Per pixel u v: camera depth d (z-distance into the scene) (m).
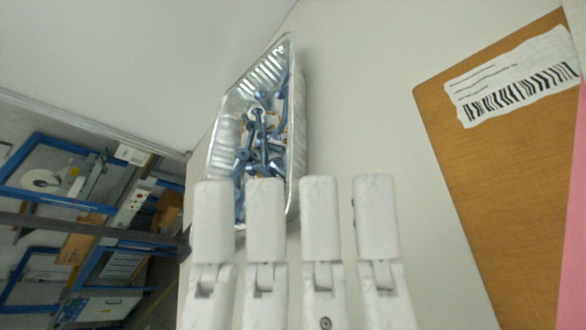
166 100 0.600
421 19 0.259
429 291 0.166
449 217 0.173
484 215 0.156
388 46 0.280
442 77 0.212
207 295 0.087
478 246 0.153
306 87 0.380
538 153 0.148
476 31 0.209
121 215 1.835
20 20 0.432
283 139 0.358
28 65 0.476
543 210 0.137
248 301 0.075
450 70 0.209
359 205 0.081
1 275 2.675
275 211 0.081
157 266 2.893
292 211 0.263
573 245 0.125
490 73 0.185
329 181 0.081
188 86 0.593
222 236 0.082
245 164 0.397
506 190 0.153
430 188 0.190
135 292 2.627
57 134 1.907
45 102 0.526
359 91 0.289
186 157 0.706
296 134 0.305
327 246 0.079
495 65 0.184
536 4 0.182
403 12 0.282
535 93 0.160
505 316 0.133
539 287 0.128
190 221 0.535
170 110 0.619
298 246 0.271
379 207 0.079
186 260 0.476
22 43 0.452
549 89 0.155
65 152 2.017
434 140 0.198
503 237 0.146
